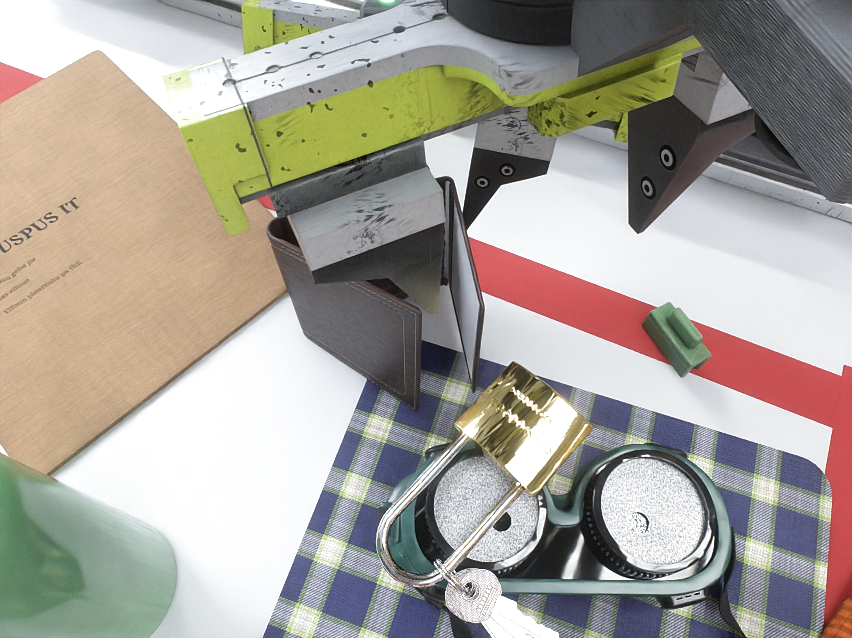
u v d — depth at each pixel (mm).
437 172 490
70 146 497
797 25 80
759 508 380
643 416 404
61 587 252
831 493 383
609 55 129
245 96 143
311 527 376
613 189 483
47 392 411
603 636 351
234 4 546
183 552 373
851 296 443
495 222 470
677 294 444
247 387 416
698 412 408
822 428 403
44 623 251
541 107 151
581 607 357
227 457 396
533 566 319
